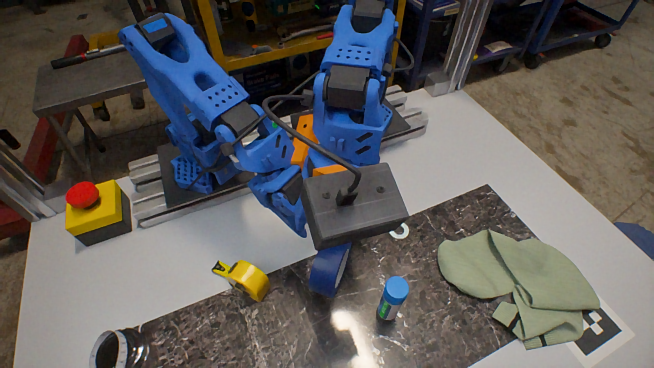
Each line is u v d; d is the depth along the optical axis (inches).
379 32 12.61
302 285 17.78
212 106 12.68
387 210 9.03
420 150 24.10
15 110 73.12
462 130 25.43
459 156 23.72
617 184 59.25
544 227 20.01
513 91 76.61
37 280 17.94
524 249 17.57
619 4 107.11
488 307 16.99
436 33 67.01
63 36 94.16
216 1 54.93
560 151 64.47
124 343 14.90
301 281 17.92
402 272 18.22
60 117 62.94
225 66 47.34
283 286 17.75
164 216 19.94
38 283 17.83
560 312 16.34
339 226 8.60
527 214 20.60
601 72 81.78
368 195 9.14
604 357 15.45
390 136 24.03
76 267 18.44
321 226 8.52
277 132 14.04
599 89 77.29
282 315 16.79
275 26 54.04
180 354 15.64
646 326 16.30
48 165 56.03
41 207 19.78
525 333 15.65
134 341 15.37
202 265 18.55
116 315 16.80
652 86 78.23
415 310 16.93
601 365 15.24
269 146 13.83
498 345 15.84
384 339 16.06
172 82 12.84
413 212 20.74
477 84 78.29
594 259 18.65
